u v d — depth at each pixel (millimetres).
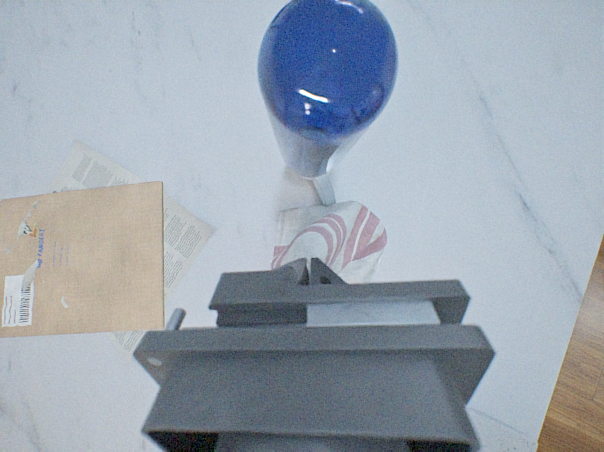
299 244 192
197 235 369
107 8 444
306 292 89
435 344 68
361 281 326
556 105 341
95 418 351
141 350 78
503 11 366
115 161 402
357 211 315
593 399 1005
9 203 409
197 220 367
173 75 412
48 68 441
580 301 307
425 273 330
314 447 59
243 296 91
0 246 400
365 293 85
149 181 391
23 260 389
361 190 354
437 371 66
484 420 286
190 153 390
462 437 54
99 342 365
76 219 391
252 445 62
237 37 408
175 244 372
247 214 367
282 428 60
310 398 64
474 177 340
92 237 384
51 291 380
